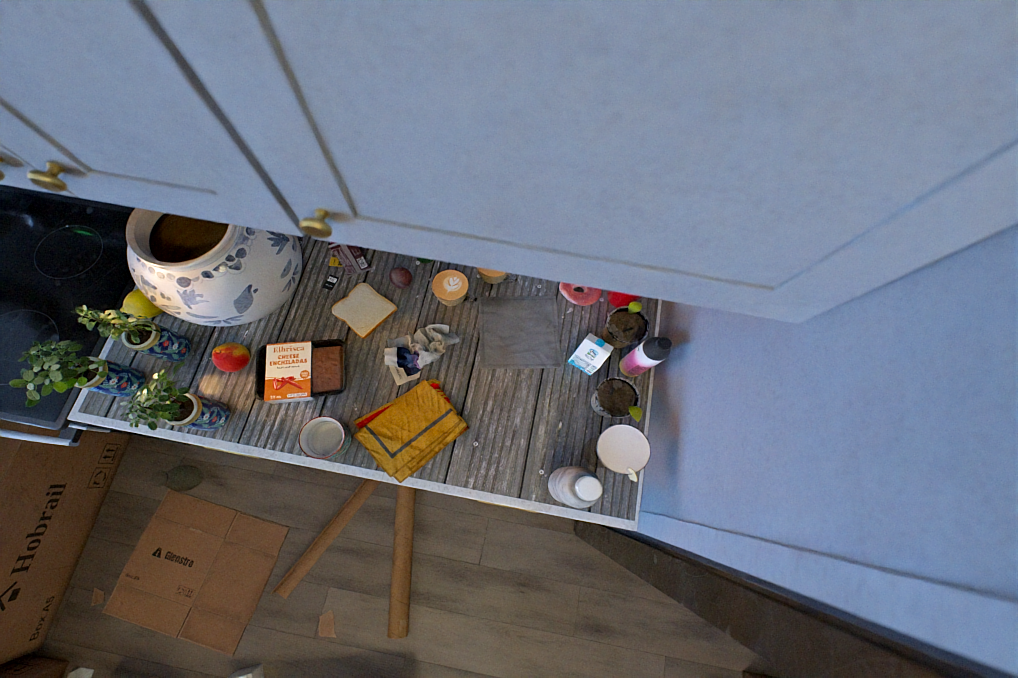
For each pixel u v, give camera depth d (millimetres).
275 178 468
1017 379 322
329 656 1649
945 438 363
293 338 1077
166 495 1803
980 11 218
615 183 387
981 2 215
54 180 519
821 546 464
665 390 978
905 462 393
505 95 319
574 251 510
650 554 995
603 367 1068
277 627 1674
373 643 1664
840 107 280
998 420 328
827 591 439
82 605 1686
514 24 268
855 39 241
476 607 1706
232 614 1678
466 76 310
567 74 294
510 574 1743
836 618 517
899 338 426
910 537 374
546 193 418
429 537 1780
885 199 347
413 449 982
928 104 268
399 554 1698
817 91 273
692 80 282
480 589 1725
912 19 227
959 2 217
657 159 351
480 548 1770
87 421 1009
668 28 254
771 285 501
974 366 353
